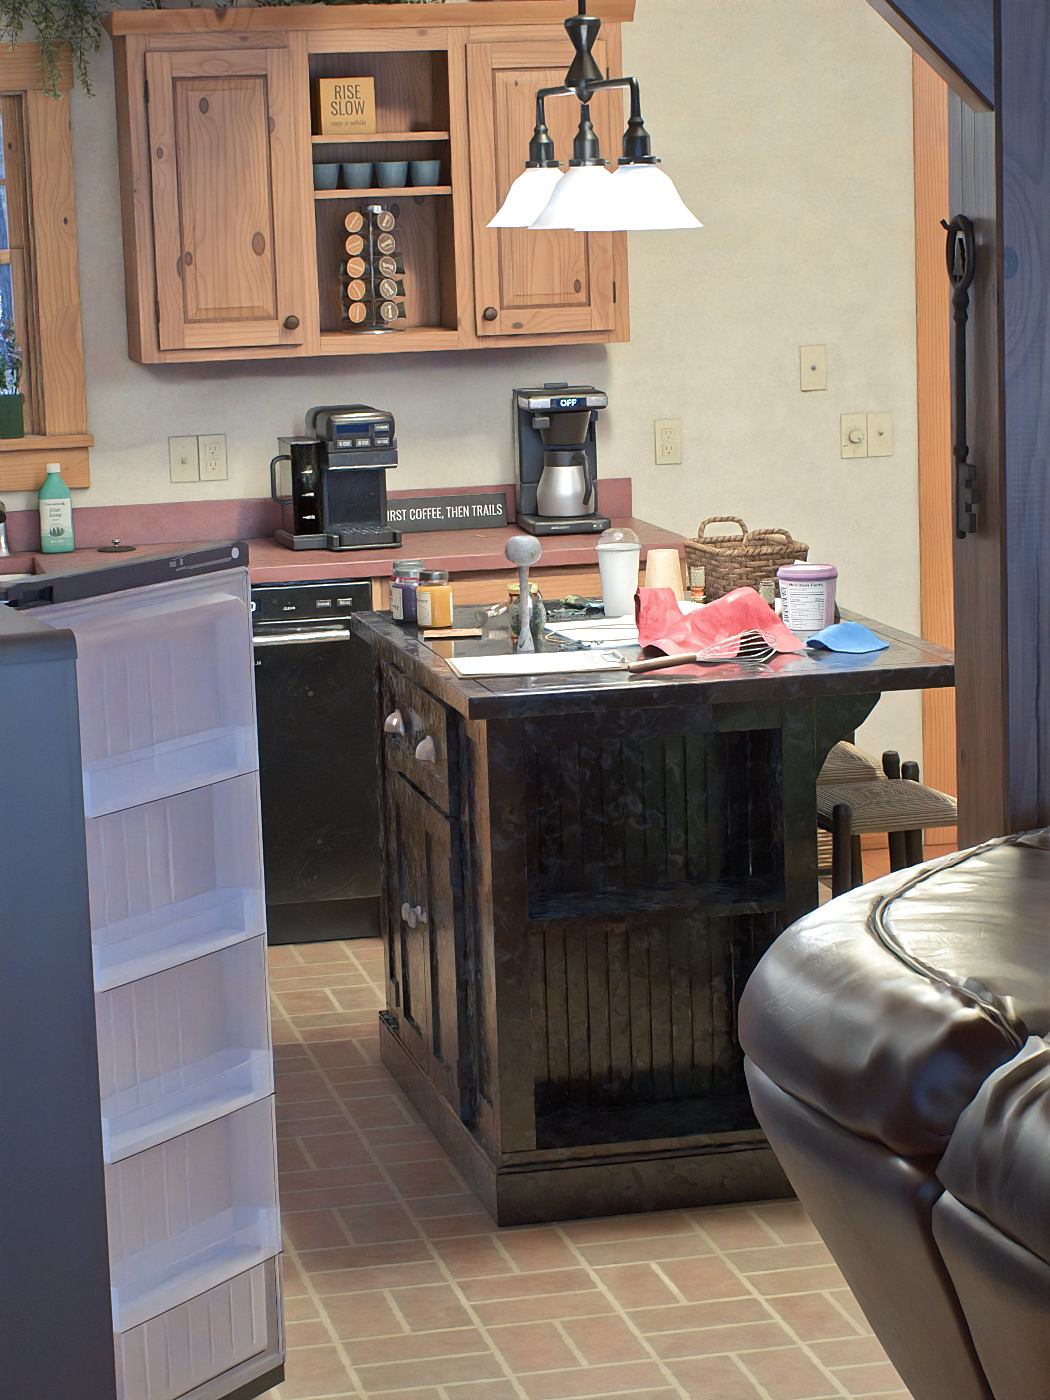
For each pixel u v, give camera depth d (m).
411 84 8.240
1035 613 3.988
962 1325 3.032
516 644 6.200
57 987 3.895
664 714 5.706
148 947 4.633
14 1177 3.906
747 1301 5.346
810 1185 3.262
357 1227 5.789
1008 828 4.023
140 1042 4.628
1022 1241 2.781
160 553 4.633
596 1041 6.008
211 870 4.750
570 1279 5.481
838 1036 3.180
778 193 8.491
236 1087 4.811
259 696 7.752
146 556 4.602
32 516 8.179
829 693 5.733
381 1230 5.768
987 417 3.987
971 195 3.990
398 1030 6.693
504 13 7.941
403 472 8.385
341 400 8.324
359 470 7.989
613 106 8.050
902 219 8.572
